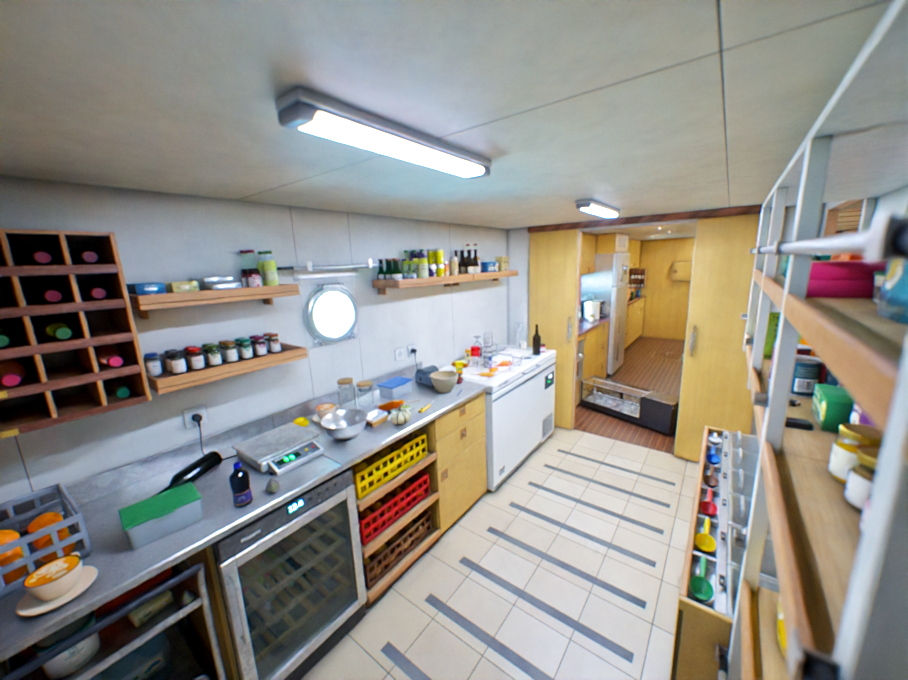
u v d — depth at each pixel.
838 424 0.841
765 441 0.771
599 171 1.356
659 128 0.919
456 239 3.036
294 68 0.583
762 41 0.554
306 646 1.526
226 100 0.685
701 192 1.901
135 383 1.310
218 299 1.427
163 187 1.367
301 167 1.161
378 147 0.846
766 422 0.768
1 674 0.948
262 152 0.998
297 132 0.859
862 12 0.494
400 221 2.509
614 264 4.835
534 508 2.523
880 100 0.496
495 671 1.529
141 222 1.415
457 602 1.846
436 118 0.805
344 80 0.627
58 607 0.931
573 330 3.429
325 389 2.157
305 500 1.444
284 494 1.364
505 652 1.601
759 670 0.684
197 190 1.438
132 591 1.231
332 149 0.993
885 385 0.247
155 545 1.131
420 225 2.673
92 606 0.948
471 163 1.082
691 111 0.816
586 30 0.512
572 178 1.459
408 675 1.525
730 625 0.915
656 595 1.846
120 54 0.530
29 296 1.105
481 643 1.644
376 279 2.388
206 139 0.884
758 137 1.019
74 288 1.077
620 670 1.517
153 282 1.433
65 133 0.816
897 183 1.150
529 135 0.937
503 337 3.855
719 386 2.805
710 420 2.885
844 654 0.260
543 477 2.878
